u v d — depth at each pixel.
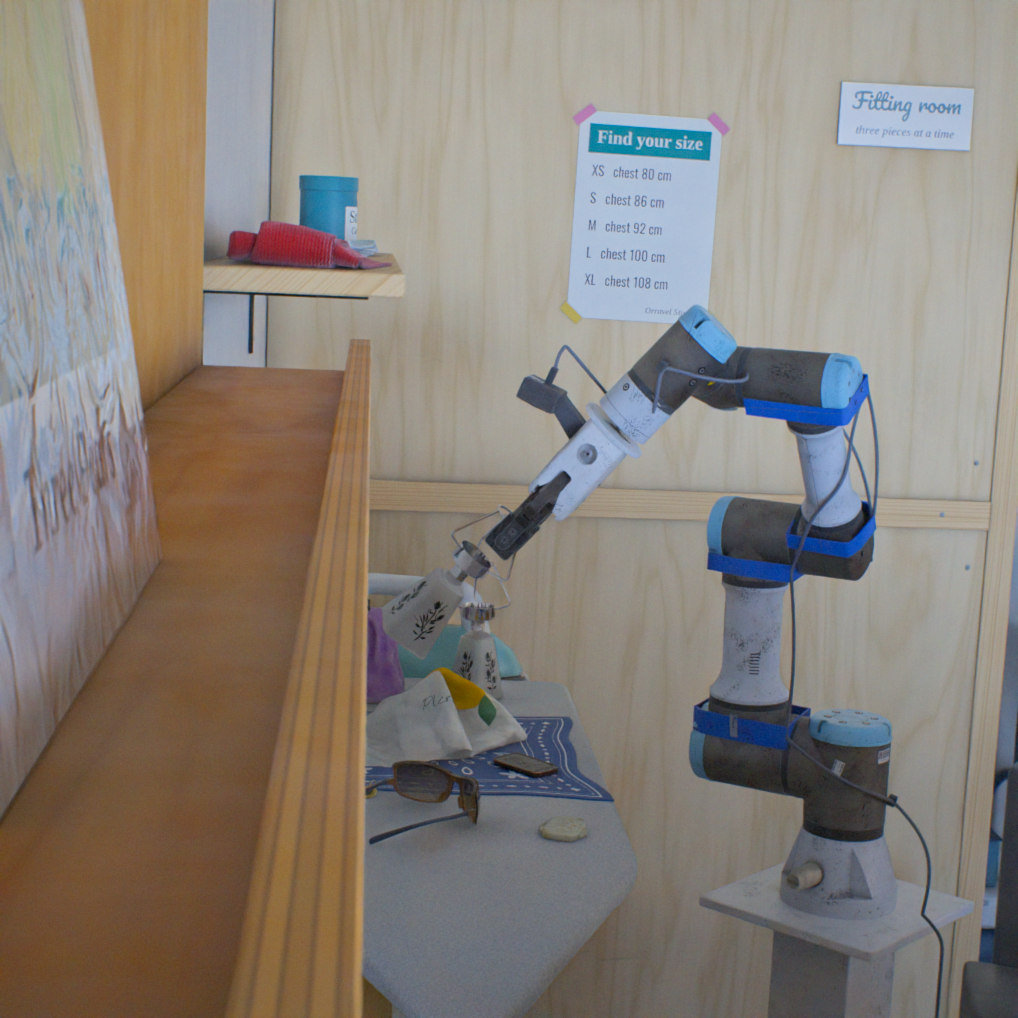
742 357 1.923
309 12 2.691
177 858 0.256
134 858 0.255
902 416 2.847
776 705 2.085
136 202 0.761
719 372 1.892
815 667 2.898
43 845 0.259
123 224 0.724
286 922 0.186
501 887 1.757
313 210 2.331
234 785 0.290
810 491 1.978
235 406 0.847
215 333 1.858
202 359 1.654
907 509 2.859
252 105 2.299
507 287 2.773
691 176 2.766
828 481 1.959
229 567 0.466
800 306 2.809
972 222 2.808
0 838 0.261
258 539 0.507
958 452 2.862
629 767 2.901
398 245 2.752
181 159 0.932
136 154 0.756
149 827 0.268
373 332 2.769
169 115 0.872
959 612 2.901
